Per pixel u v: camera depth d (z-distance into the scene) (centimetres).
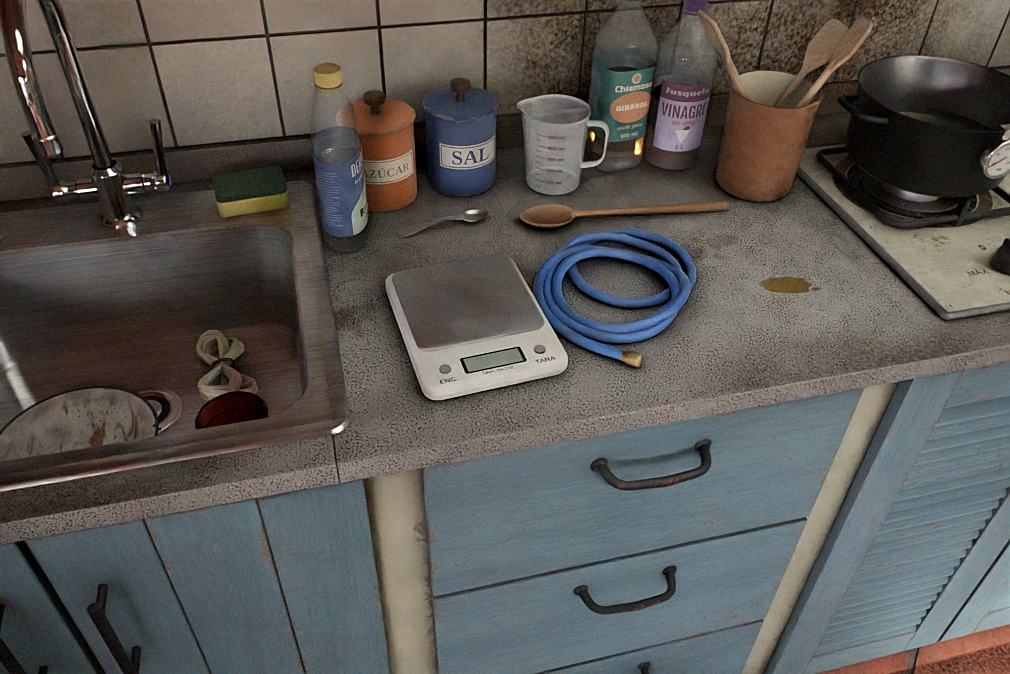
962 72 120.9
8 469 80.3
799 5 128.1
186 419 108.9
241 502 83.5
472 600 106.3
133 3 104.7
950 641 166.7
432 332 92.7
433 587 102.2
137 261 112.1
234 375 110.8
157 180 109.7
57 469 80.2
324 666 107.7
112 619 90.5
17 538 77.6
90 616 82.5
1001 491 124.8
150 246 111.3
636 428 90.1
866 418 105.5
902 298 103.8
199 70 112.0
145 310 116.8
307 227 112.3
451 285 99.2
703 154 130.4
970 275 106.4
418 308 95.9
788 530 115.0
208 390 108.8
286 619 98.7
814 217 117.4
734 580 120.6
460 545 97.8
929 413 104.7
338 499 86.9
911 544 128.0
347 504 87.8
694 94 118.1
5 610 85.2
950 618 150.8
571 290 103.6
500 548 100.3
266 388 113.5
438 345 91.1
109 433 106.6
